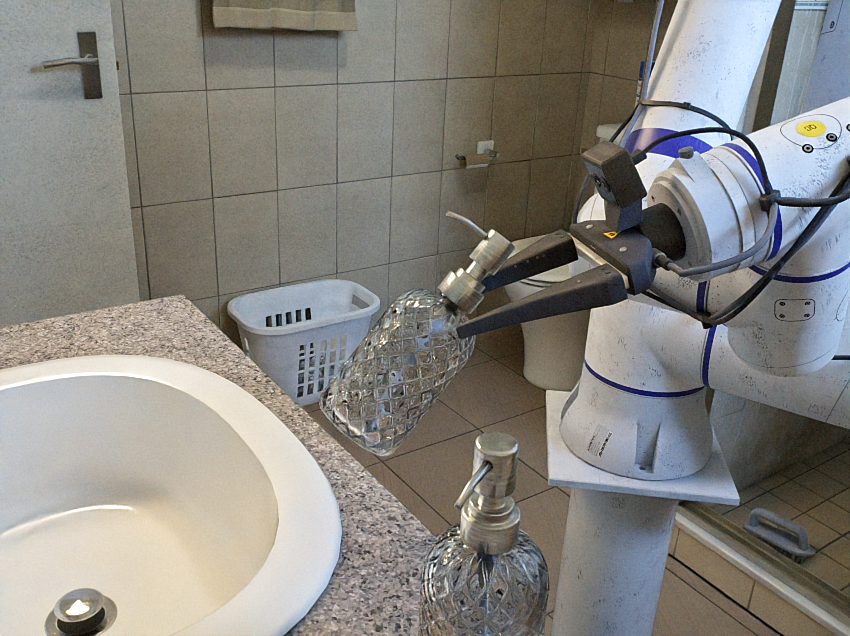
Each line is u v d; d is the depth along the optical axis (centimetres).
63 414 87.5
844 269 67.7
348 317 241.2
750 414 202.2
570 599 118.0
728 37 80.0
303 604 58.1
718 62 79.6
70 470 88.8
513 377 274.3
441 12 258.5
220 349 96.2
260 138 238.7
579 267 81.0
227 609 57.1
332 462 75.9
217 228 240.9
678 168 64.0
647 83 81.8
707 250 61.9
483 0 265.9
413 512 205.3
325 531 65.2
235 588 76.9
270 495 71.7
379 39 249.4
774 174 61.3
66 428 88.0
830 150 61.7
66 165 194.6
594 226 67.6
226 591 77.1
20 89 183.0
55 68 186.0
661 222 63.4
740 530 185.4
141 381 87.3
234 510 80.5
